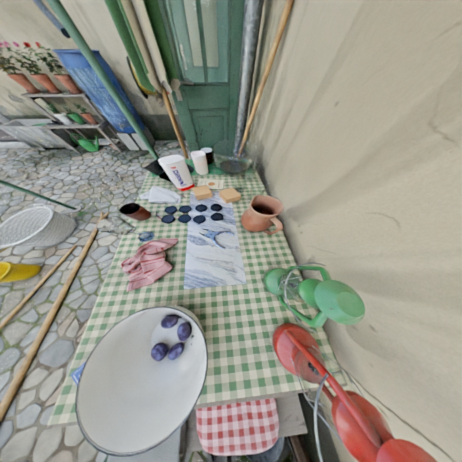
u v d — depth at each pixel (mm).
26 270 969
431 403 180
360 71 219
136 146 2110
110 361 248
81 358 287
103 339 237
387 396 232
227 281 383
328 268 335
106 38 1316
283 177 511
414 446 116
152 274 362
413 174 173
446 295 157
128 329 283
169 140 2402
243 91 686
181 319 327
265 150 660
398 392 216
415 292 183
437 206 157
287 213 511
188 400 207
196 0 590
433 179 157
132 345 283
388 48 183
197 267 405
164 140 2399
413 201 176
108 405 210
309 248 402
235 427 379
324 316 187
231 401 257
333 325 339
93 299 941
